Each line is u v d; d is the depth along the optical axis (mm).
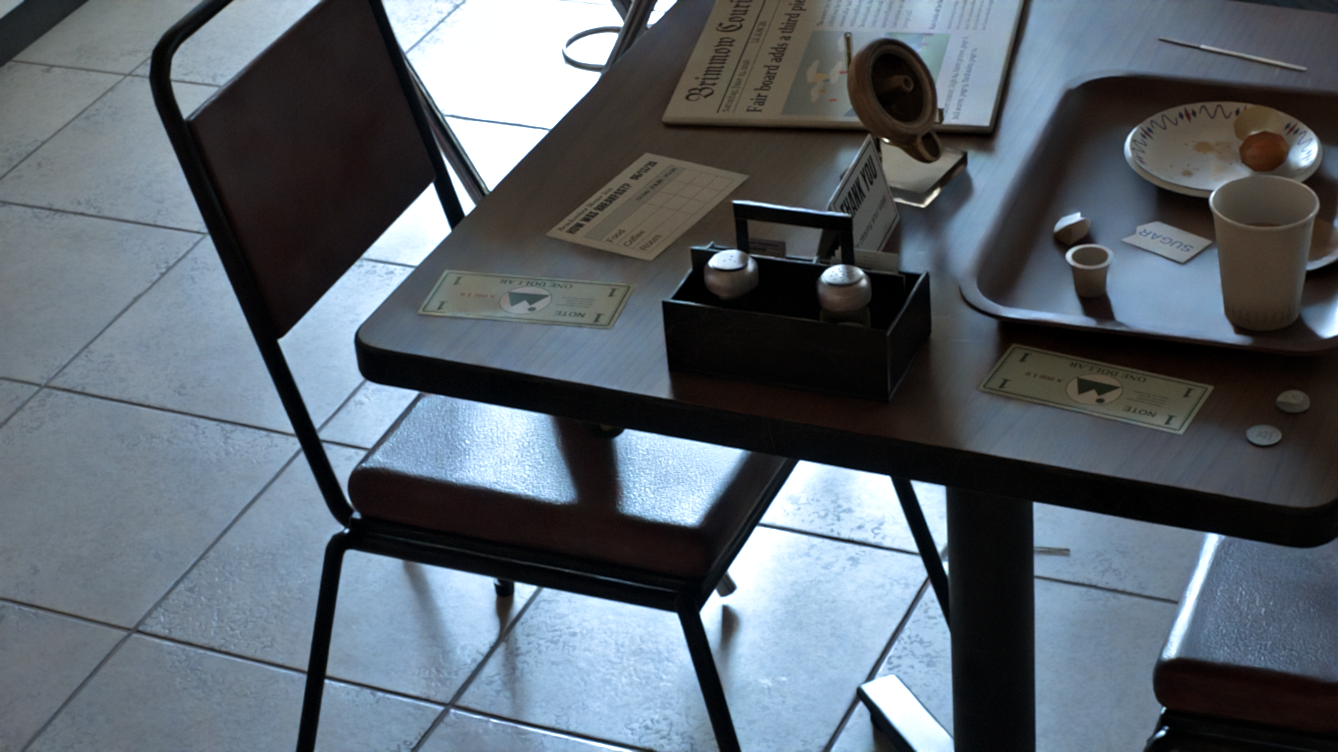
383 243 3829
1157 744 2225
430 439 2567
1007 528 2446
